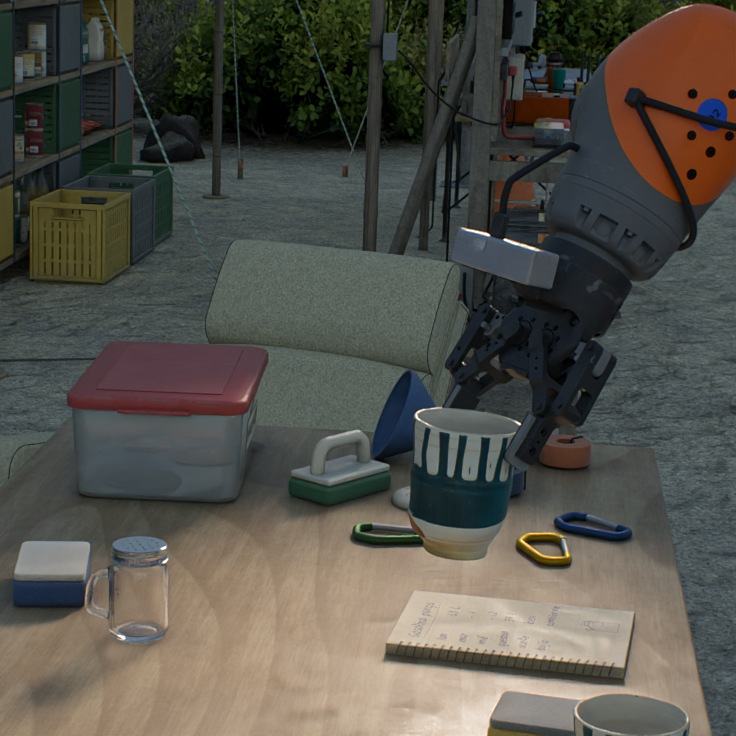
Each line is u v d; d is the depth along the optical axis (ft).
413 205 19.716
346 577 6.381
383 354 11.821
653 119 4.629
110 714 5.210
